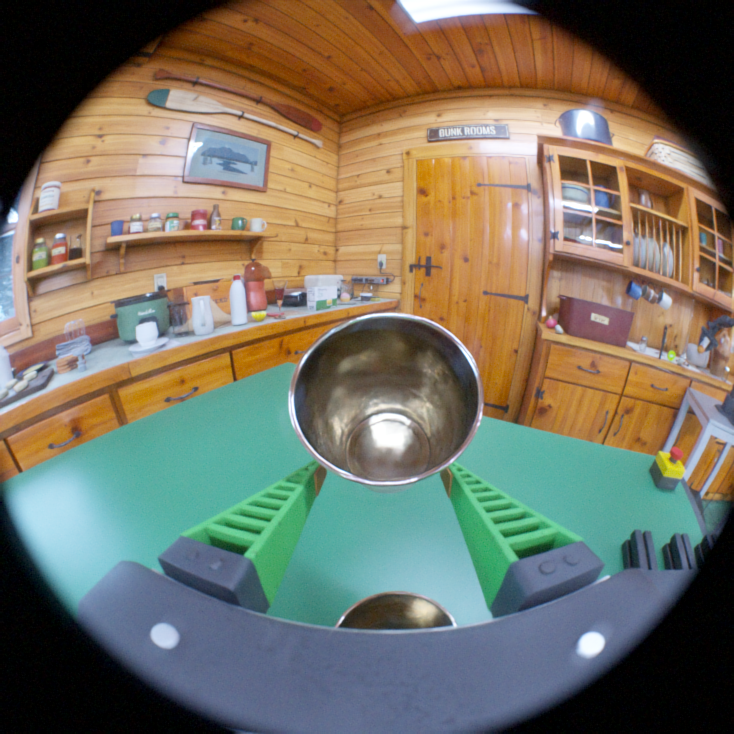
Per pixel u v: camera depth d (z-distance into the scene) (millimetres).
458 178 1440
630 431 873
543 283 1346
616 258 854
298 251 1818
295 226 1734
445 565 255
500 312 1595
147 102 482
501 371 1698
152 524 253
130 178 664
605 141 609
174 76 479
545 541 53
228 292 1188
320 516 337
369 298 1676
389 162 1660
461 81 1009
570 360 1021
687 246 541
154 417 533
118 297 835
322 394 152
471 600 201
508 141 1158
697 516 138
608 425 952
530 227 1309
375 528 320
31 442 246
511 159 1194
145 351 637
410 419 223
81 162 377
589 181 793
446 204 1554
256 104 1036
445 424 162
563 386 1069
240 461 436
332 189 1927
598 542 221
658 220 658
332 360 148
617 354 857
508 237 1412
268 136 1243
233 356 910
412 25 514
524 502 340
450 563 257
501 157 1224
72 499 211
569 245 994
